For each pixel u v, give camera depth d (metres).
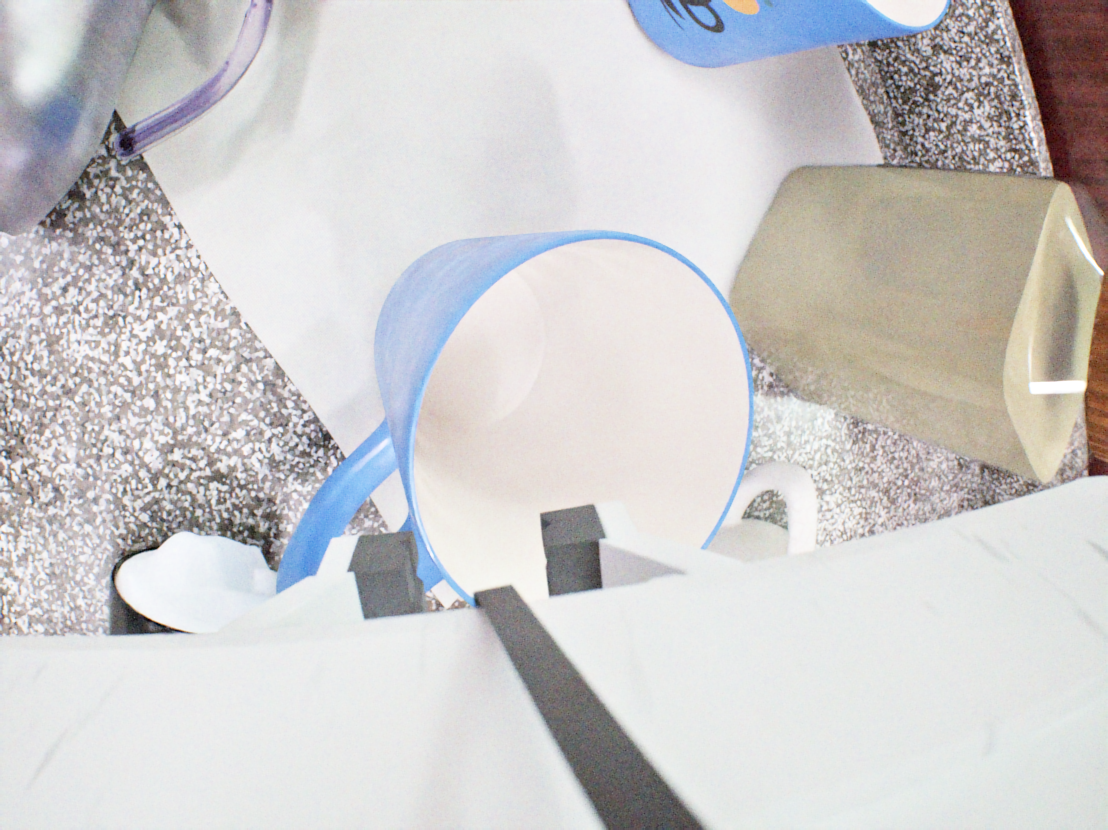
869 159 0.355
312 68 0.226
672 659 0.065
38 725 0.057
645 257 0.176
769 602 0.072
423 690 0.065
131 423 0.219
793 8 0.206
